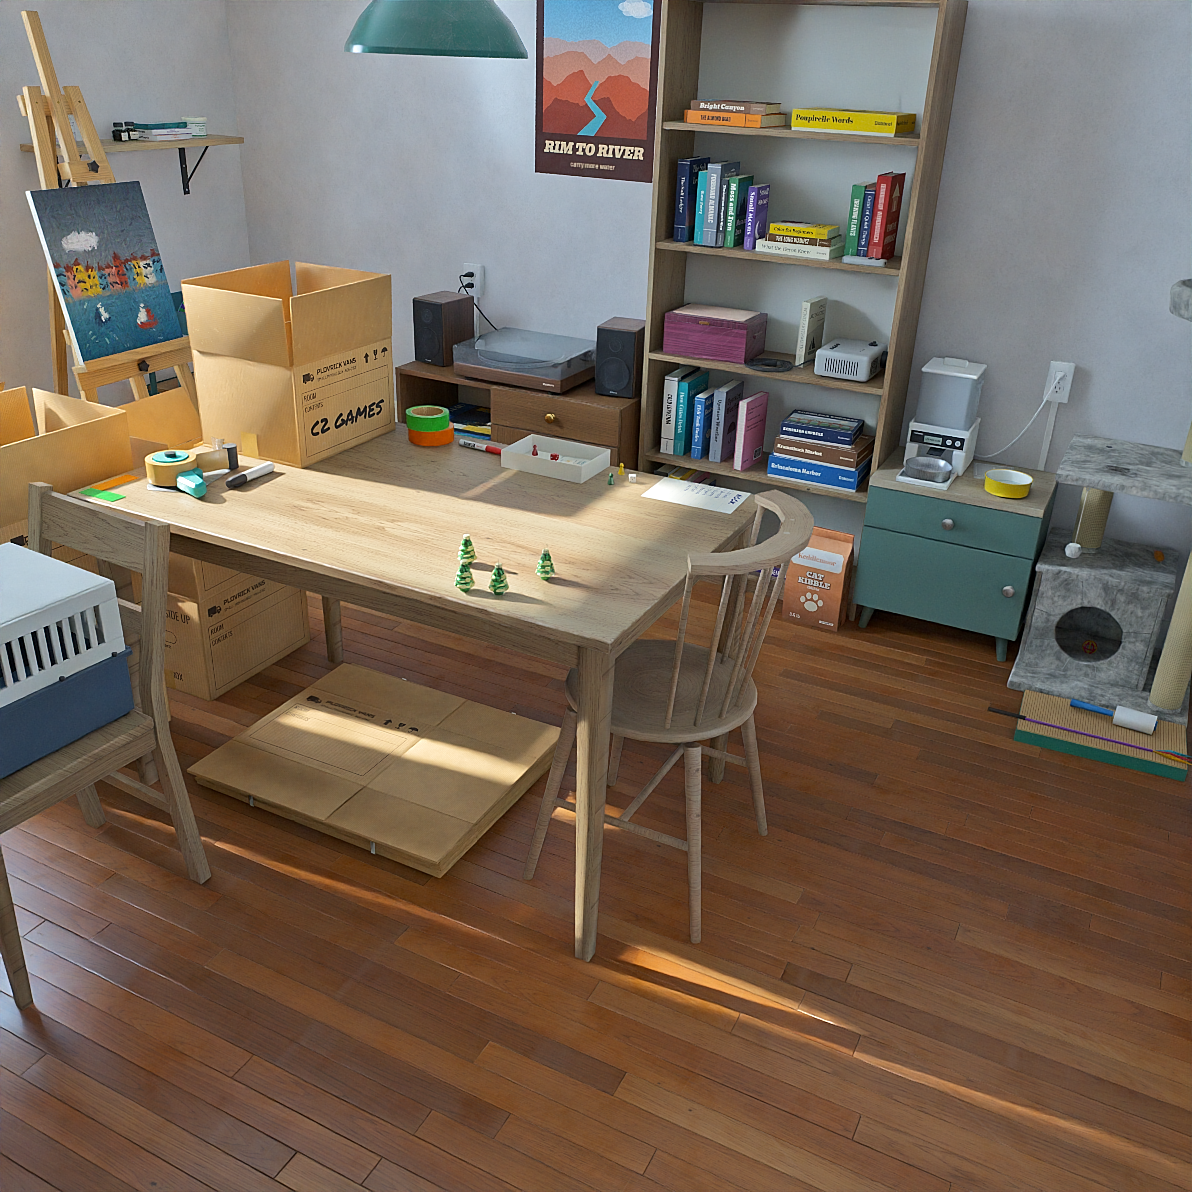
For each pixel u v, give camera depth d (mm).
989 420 3528
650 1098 1969
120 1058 2005
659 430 3875
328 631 3261
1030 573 3289
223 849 2529
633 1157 1864
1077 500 3497
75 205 3372
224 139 4122
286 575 2247
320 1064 2009
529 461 2618
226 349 2554
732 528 2365
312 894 2407
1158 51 2976
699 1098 1974
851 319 3575
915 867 2561
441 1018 2115
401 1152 1856
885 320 3528
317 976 2197
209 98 4268
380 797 2626
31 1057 2000
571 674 2391
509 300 4152
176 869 2463
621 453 3729
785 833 2656
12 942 2032
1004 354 3435
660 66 3289
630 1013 2142
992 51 3150
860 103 3326
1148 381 3282
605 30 3619
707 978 2230
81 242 3392
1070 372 3337
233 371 2576
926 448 3499
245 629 3144
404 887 2437
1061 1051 2097
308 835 2585
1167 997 2229
